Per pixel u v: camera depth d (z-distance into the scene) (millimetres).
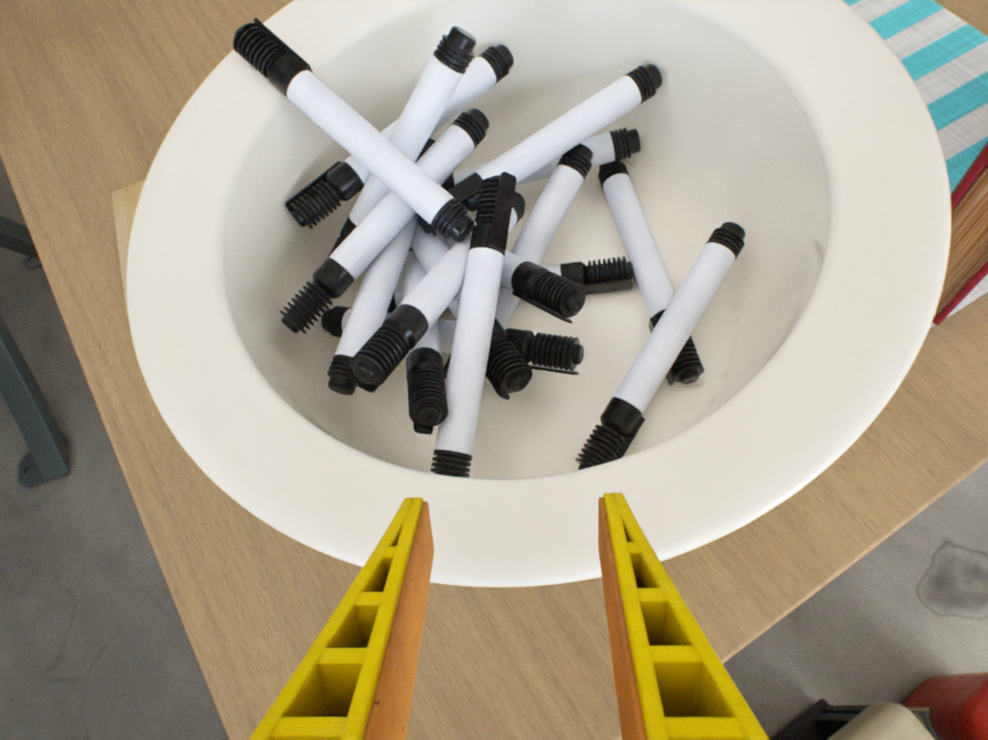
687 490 195
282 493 211
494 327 286
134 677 1135
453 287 278
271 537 324
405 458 319
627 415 290
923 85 391
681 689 102
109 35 512
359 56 316
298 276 334
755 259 317
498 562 192
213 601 314
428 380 258
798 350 212
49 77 499
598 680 281
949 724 839
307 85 286
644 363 295
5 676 1161
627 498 198
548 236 324
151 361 239
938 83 390
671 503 194
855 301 213
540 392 326
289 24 307
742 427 203
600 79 343
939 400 314
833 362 205
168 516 335
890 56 246
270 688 295
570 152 325
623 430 290
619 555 122
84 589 1213
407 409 332
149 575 1210
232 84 297
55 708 1128
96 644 1167
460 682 287
